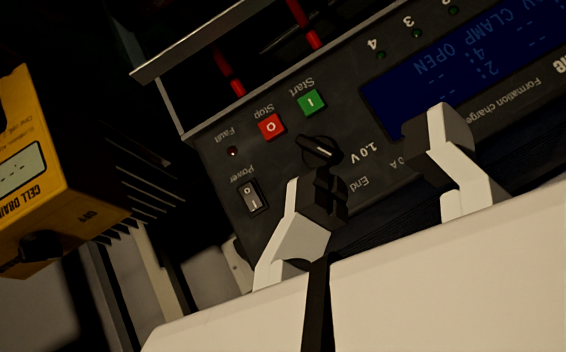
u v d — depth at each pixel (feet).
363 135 1.463
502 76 1.391
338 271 0.481
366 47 1.532
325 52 1.590
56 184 1.444
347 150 1.466
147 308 2.899
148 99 2.085
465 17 1.466
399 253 0.439
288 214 0.624
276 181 1.504
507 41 1.412
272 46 1.903
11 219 1.460
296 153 1.509
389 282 0.432
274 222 1.473
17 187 1.482
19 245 1.558
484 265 0.378
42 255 1.551
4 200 1.483
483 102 1.389
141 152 2.215
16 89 1.585
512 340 0.341
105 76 1.875
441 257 0.406
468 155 0.526
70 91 1.789
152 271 2.747
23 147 1.514
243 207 1.513
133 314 2.915
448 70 1.439
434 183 0.553
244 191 1.497
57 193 1.442
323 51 1.588
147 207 2.315
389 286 0.430
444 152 0.492
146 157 2.236
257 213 1.490
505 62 1.399
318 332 0.439
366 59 1.522
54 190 1.442
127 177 2.033
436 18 1.491
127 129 2.119
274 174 1.512
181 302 2.686
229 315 0.566
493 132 1.365
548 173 2.472
